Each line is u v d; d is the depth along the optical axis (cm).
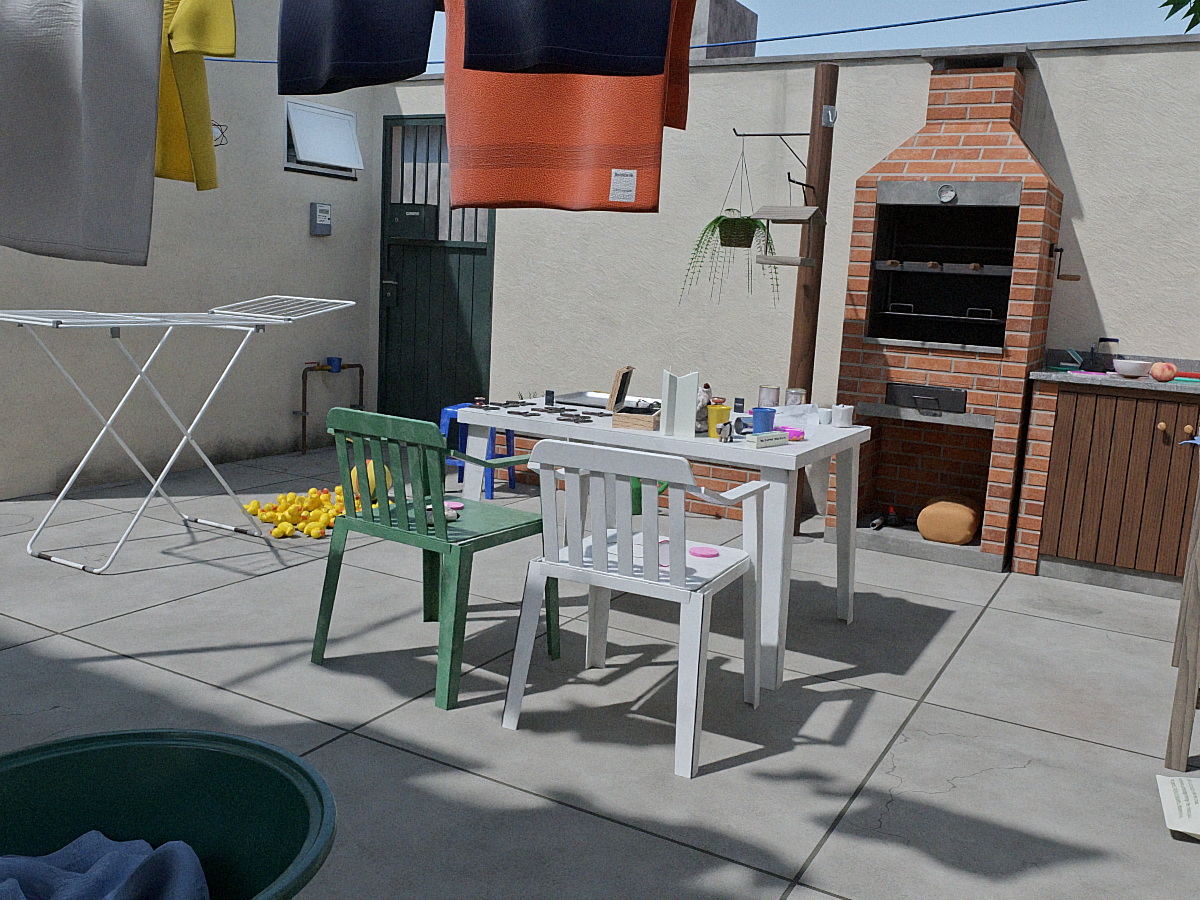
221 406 591.5
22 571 383.4
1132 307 471.1
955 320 498.8
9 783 110.6
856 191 467.5
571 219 606.2
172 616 345.1
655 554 255.3
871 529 490.0
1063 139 476.9
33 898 105.9
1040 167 450.9
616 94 161.8
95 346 518.7
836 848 225.4
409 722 275.5
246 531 450.1
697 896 205.0
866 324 475.0
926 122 474.5
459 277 652.9
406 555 432.3
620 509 255.8
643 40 111.5
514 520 312.6
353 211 663.2
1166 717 307.0
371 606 366.1
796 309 480.6
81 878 105.3
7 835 109.9
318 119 627.6
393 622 351.1
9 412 484.9
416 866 209.9
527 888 204.5
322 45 132.3
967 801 249.5
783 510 305.3
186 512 483.0
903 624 378.9
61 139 162.2
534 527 314.1
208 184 214.8
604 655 319.6
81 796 115.0
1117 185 468.4
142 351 542.4
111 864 107.5
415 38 124.7
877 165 468.6
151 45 149.5
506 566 424.4
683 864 215.9
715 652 340.2
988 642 364.5
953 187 445.9
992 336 493.5
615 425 332.4
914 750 275.6
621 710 290.5
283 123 604.8
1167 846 233.9
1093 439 436.7
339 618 352.1
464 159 176.5
